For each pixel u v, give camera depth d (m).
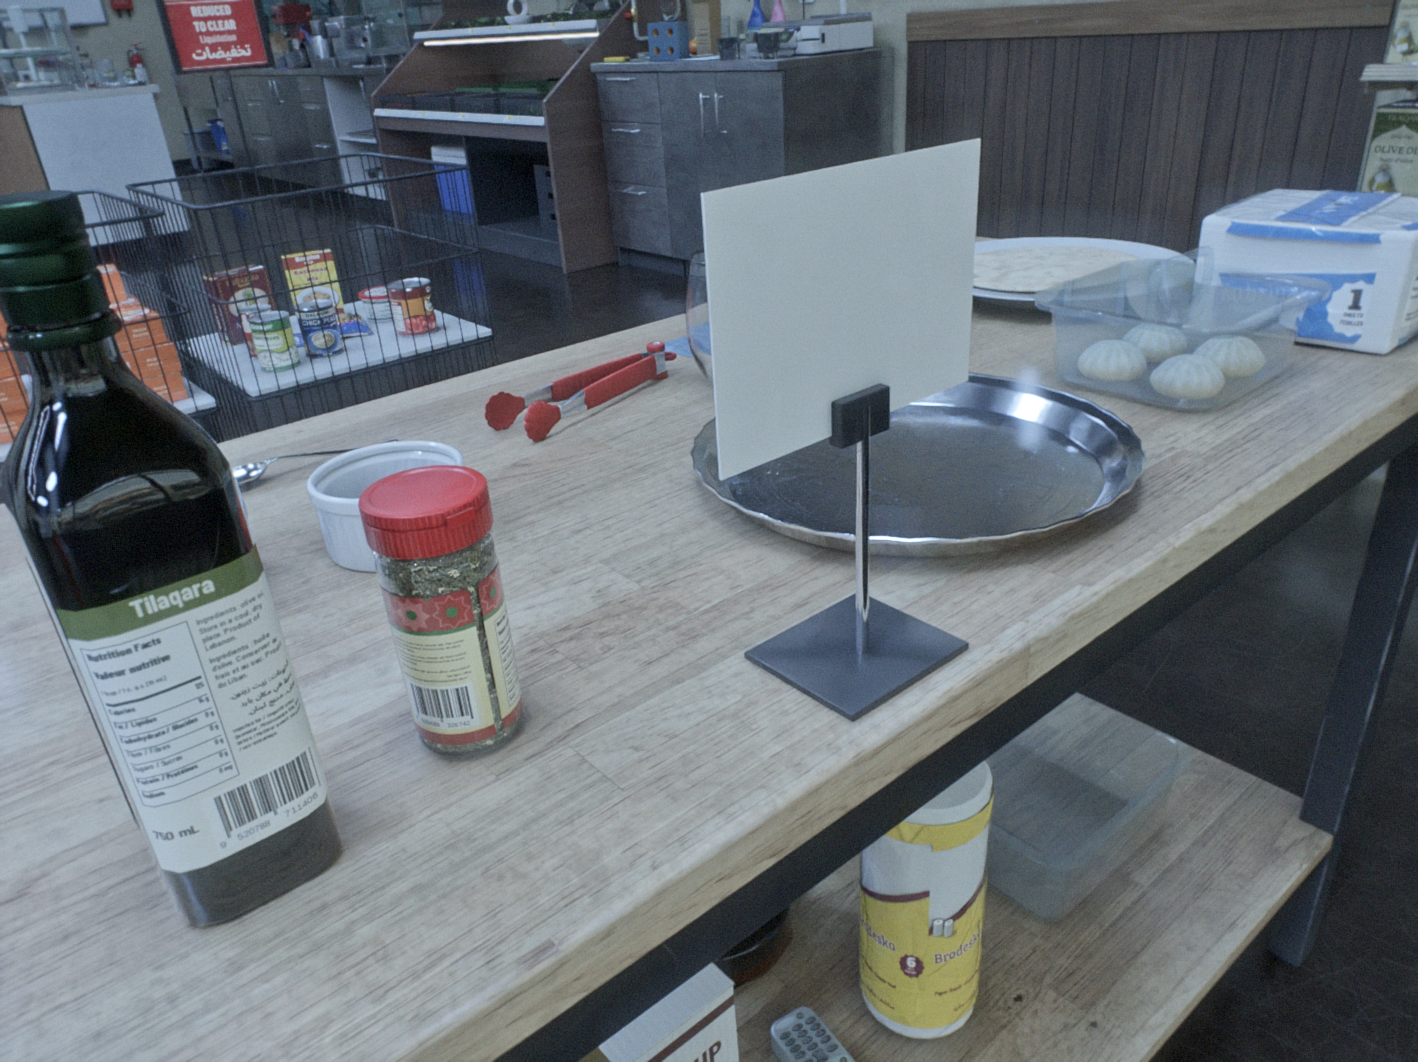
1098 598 0.521
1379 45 2.850
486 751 0.438
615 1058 0.672
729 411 0.384
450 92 5.673
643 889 0.364
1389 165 2.607
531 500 0.665
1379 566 1.003
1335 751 1.101
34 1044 0.322
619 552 0.593
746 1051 0.947
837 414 0.418
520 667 0.493
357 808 0.411
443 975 0.336
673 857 0.376
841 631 0.496
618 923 0.357
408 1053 0.313
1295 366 0.799
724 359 0.374
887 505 0.621
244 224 6.887
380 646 0.518
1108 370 0.776
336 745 0.448
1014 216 3.906
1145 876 1.102
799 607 0.526
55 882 0.385
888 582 0.543
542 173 5.183
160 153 5.984
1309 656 1.805
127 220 1.925
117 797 0.426
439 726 0.425
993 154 3.885
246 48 2.485
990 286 0.979
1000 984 0.994
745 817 0.392
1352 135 2.972
